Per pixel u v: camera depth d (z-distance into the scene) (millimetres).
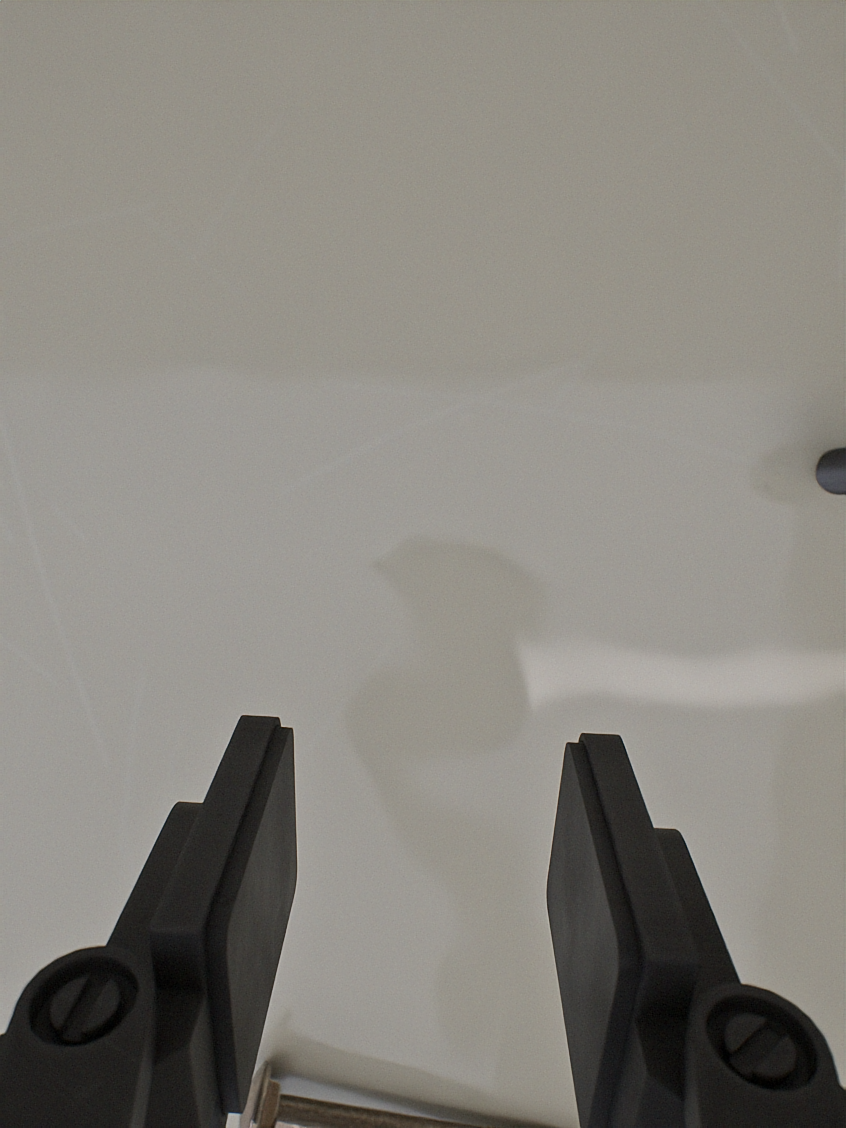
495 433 342
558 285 336
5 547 358
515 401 340
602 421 339
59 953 372
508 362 339
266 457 348
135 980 72
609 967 78
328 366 344
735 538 339
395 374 342
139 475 352
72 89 341
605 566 343
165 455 351
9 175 346
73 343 350
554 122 331
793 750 344
